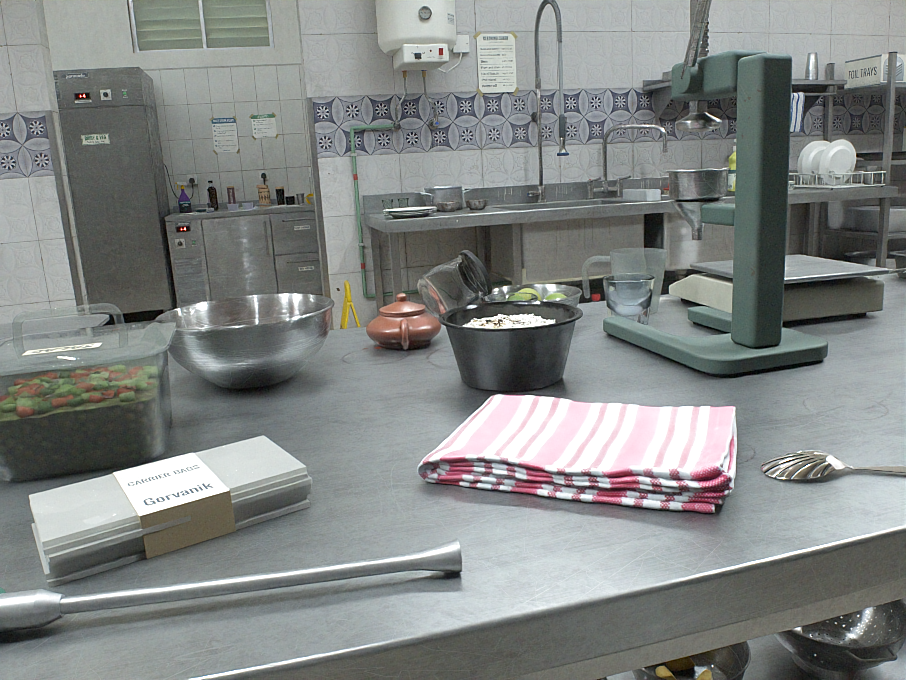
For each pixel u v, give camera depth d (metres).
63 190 3.429
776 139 0.753
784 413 0.665
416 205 3.855
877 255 3.966
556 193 4.038
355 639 0.377
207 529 0.489
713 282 1.084
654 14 3.988
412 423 0.697
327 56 3.606
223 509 0.494
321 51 3.593
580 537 0.468
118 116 5.491
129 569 0.457
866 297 1.005
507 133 3.925
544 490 0.528
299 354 0.824
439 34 3.348
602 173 4.114
